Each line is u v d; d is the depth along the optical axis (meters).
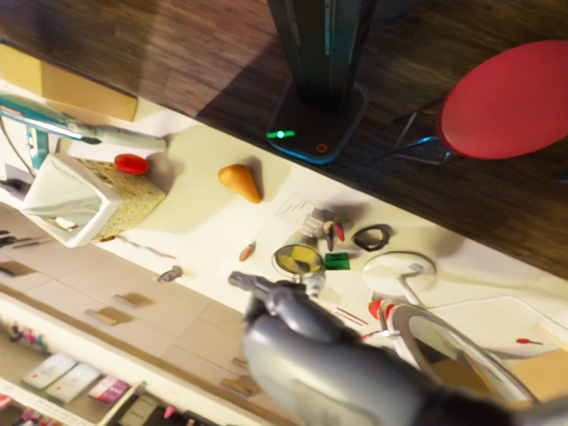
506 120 0.471
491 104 0.466
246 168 0.380
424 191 1.159
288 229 0.453
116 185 0.396
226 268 0.541
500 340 0.453
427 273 0.404
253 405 1.070
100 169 0.393
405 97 1.003
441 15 0.863
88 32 1.196
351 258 0.449
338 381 0.082
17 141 0.517
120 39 1.174
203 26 1.062
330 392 0.082
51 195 0.410
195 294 1.600
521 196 1.068
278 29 0.460
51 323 1.032
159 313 1.334
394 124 1.058
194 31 1.080
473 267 0.398
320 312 0.112
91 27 1.181
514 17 0.822
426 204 1.185
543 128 0.465
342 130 0.911
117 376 1.123
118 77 1.267
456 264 0.403
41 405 0.891
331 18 0.375
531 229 1.122
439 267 0.413
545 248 1.145
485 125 0.485
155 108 0.404
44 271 1.287
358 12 0.343
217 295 0.595
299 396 0.091
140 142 0.369
